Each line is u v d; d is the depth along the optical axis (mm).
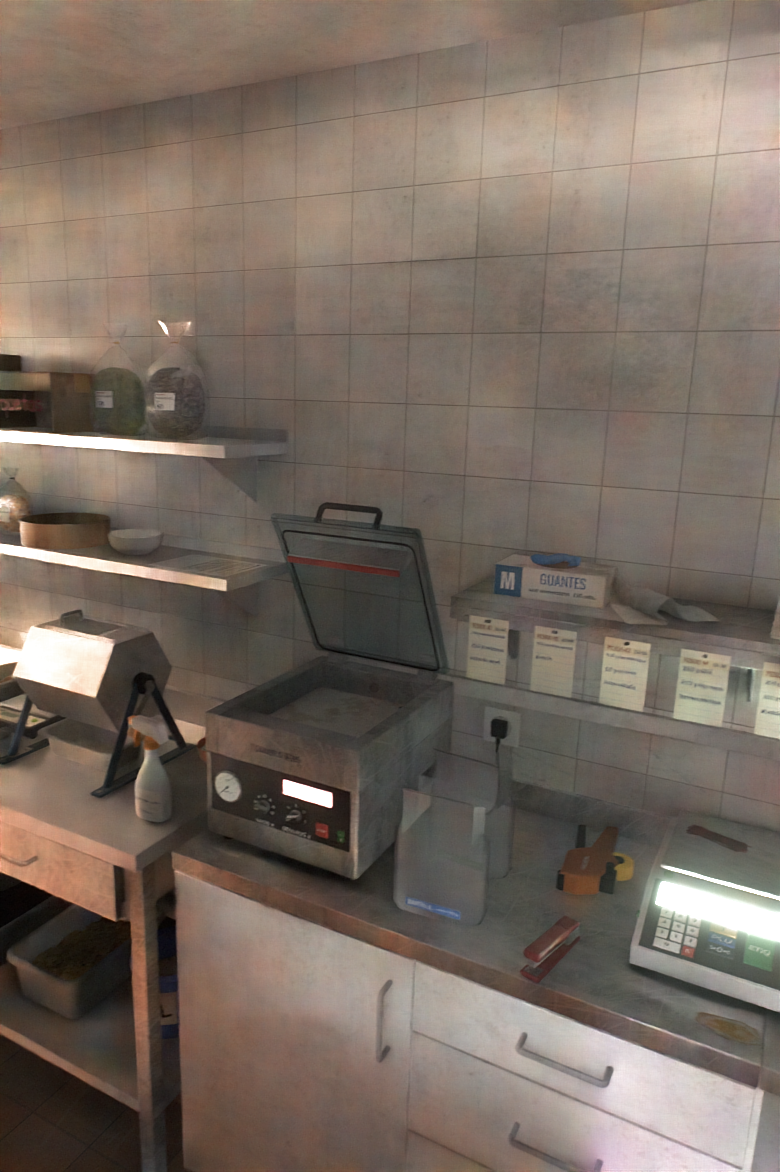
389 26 1545
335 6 1472
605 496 1651
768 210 1425
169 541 2213
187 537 2186
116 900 1702
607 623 1445
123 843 1675
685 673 1375
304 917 1515
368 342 1834
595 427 1635
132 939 1725
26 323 2328
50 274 2249
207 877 1617
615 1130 1292
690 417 1548
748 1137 1209
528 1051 1298
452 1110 1440
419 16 1501
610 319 1582
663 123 1476
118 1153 1978
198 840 1695
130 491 2262
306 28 1564
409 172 1715
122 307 2150
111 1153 1977
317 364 1907
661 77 1463
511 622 1522
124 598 2352
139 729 1742
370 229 1781
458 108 1642
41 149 2178
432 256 1726
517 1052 1304
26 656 1984
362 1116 1546
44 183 2196
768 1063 1162
